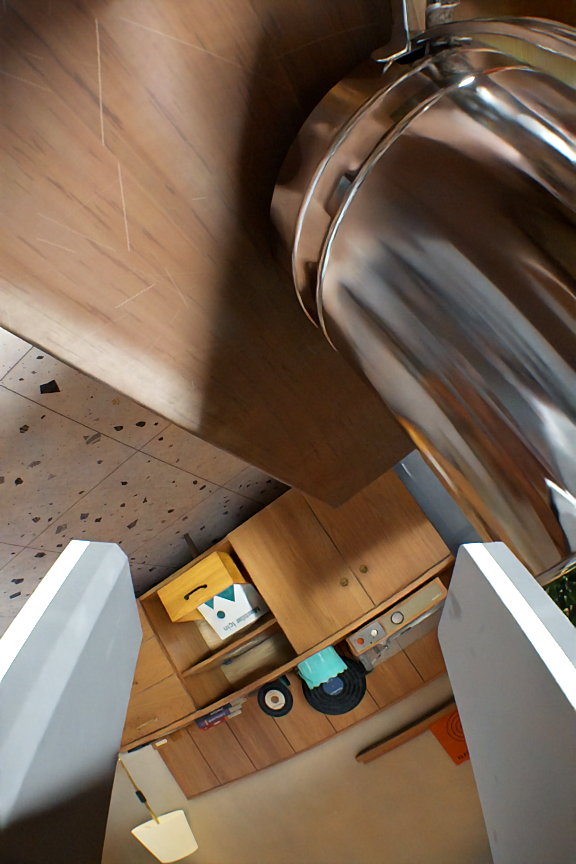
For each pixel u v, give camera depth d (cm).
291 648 232.3
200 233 12.4
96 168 9.3
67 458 138.7
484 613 6.2
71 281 11.3
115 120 8.6
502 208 7.1
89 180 9.4
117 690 6.1
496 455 8.1
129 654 6.9
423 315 8.5
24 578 179.9
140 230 11.3
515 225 6.9
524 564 8.5
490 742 5.3
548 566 7.7
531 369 7.1
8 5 5.1
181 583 221.6
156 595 229.4
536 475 7.4
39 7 5.5
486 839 168.6
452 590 7.6
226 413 20.2
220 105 9.5
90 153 8.9
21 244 9.7
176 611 218.3
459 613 7.2
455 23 6.8
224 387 18.7
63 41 6.4
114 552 7.0
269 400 21.2
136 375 15.5
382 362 10.1
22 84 6.7
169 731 200.7
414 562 187.0
